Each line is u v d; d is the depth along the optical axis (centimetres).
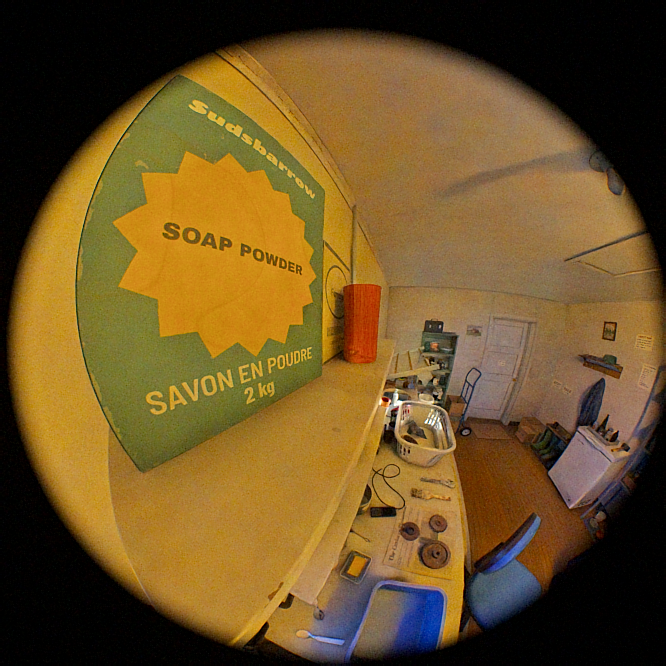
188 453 6.0
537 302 137.9
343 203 50.2
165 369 5.4
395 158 29.3
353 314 24.1
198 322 6.8
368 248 92.7
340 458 7.4
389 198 50.4
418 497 53.0
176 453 5.4
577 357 91.9
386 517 45.9
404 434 102.0
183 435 6.0
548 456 87.8
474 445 161.9
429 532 35.0
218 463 6.0
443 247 87.1
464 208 45.1
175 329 5.7
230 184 5.9
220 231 6.6
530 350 155.4
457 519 37.2
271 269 10.7
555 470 61.6
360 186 44.9
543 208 22.6
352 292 23.3
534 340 148.7
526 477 84.3
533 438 128.0
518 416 172.9
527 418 159.1
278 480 5.8
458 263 108.5
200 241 5.8
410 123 15.6
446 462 72.0
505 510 62.9
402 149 25.2
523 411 168.0
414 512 46.0
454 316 203.5
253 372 10.6
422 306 221.5
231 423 9.0
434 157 25.2
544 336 139.8
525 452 118.1
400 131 18.9
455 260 103.9
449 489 54.0
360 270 80.2
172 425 5.5
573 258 34.0
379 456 83.5
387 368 23.4
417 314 227.2
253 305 9.9
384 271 157.1
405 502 51.9
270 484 5.5
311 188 12.3
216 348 7.9
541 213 25.4
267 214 9.0
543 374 146.3
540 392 150.6
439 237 75.6
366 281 94.8
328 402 13.4
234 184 6.1
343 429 9.9
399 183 40.6
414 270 146.0
